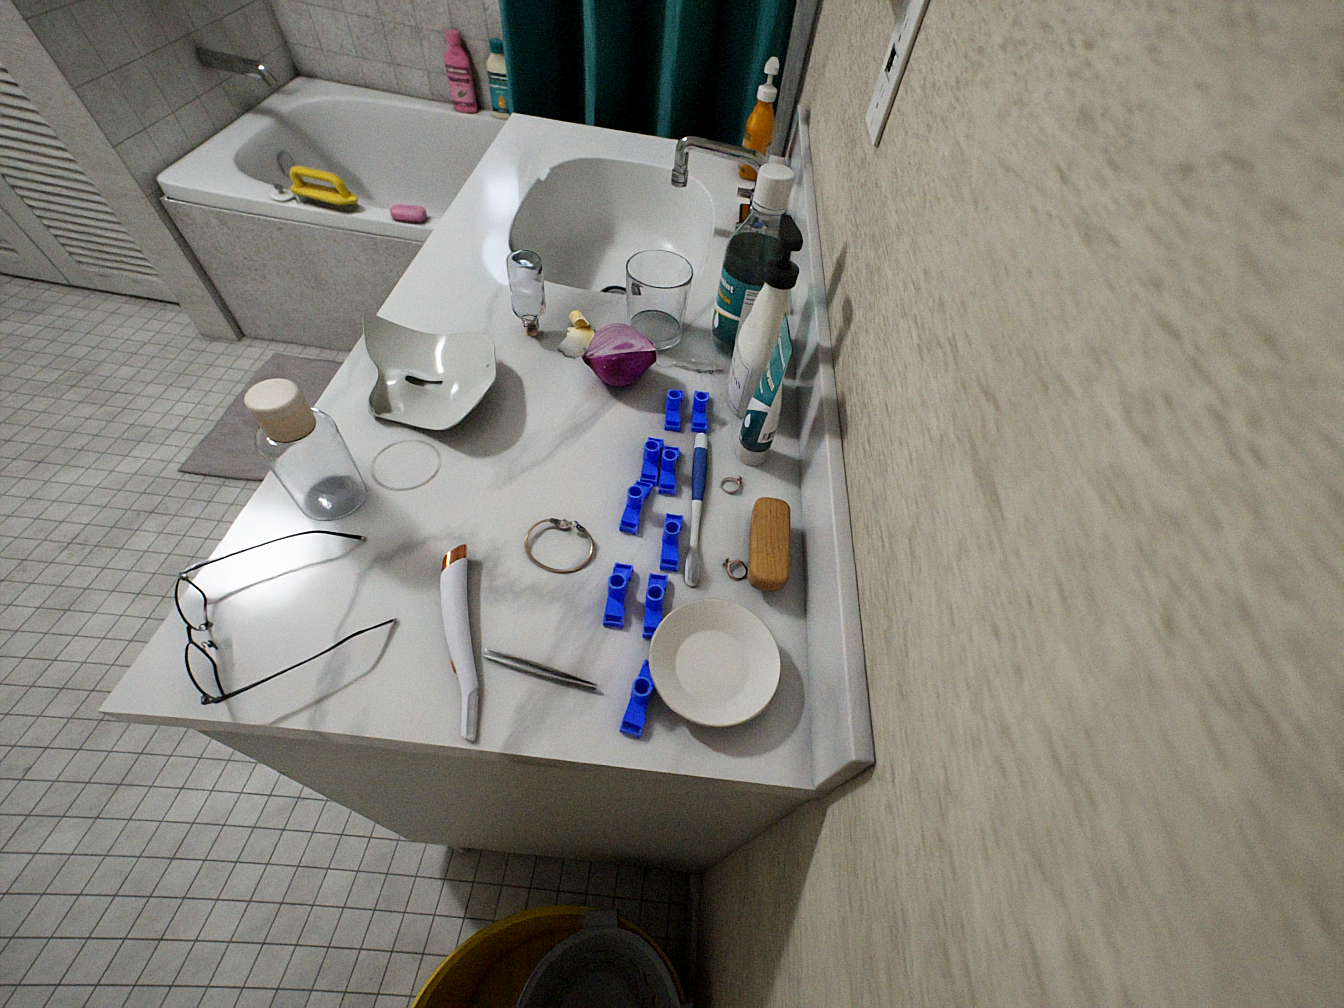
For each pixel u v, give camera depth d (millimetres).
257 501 542
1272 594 155
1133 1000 181
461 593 493
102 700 1189
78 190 1631
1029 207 291
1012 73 328
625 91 1207
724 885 827
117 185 1469
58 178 1610
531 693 467
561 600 519
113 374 1690
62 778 1108
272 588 494
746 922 670
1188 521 180
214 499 1486
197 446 1564
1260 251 172
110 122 1391
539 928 963
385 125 1957
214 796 1111
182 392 1680
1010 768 247
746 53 1120
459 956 816
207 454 1552
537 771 502
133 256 1775
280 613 482
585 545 556
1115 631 202
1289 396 158
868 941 357
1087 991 197
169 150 1532
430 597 506
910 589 365
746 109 1169
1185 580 179
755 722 474
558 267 1053
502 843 929
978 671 279
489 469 596
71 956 974
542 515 570
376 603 497
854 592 454
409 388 631
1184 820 171
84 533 1395
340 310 1731
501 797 613
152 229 1552
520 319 743
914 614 354
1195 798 168
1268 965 148
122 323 1813
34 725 1155
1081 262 246
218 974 973
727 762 453
